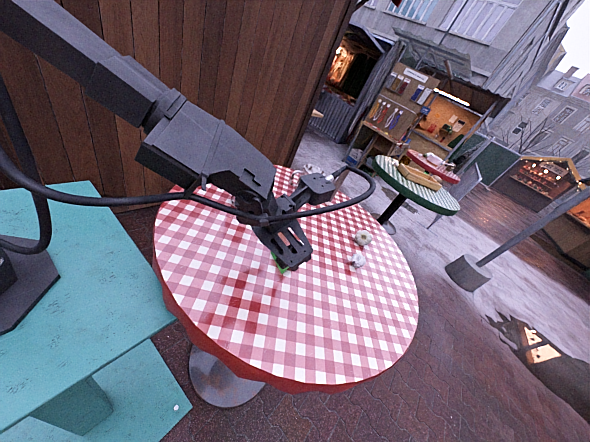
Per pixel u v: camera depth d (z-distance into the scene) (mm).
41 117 988
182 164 162
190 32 1169
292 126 2304
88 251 386
